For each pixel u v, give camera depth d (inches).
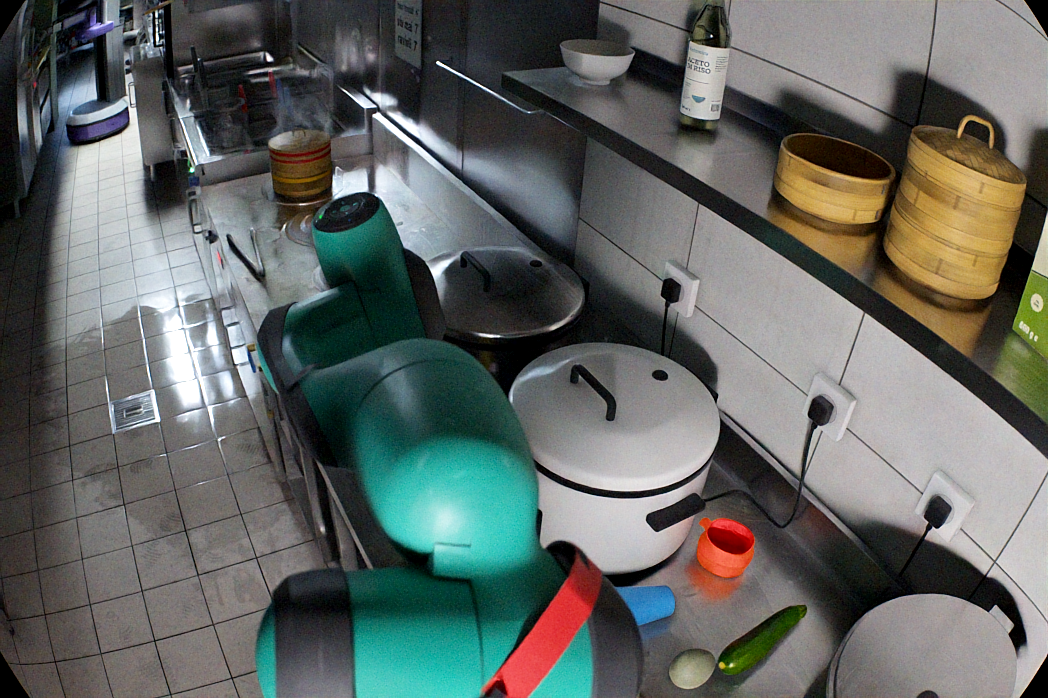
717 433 45.06
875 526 44.38
